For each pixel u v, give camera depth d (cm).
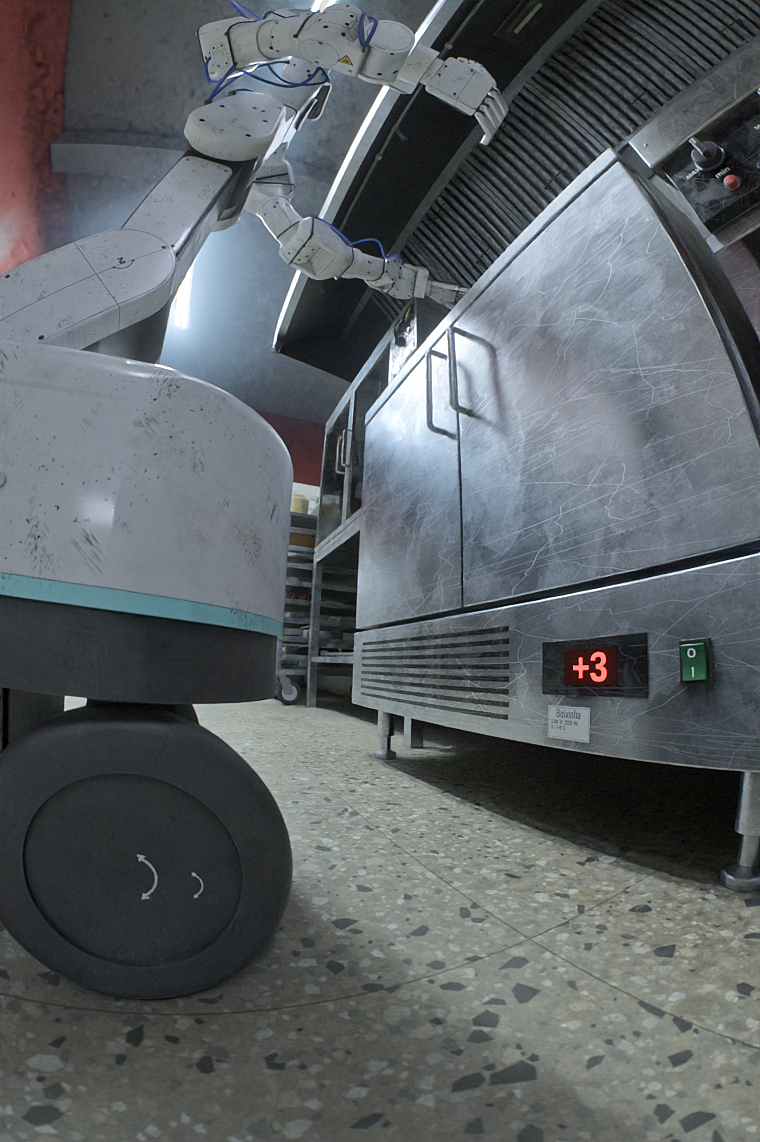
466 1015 16.5
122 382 18.9
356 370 254.4
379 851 42.6
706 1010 11.9
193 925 17.2
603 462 41.8
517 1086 10.3
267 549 26.2
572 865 36.4
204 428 21.8
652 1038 11.3
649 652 34.5
